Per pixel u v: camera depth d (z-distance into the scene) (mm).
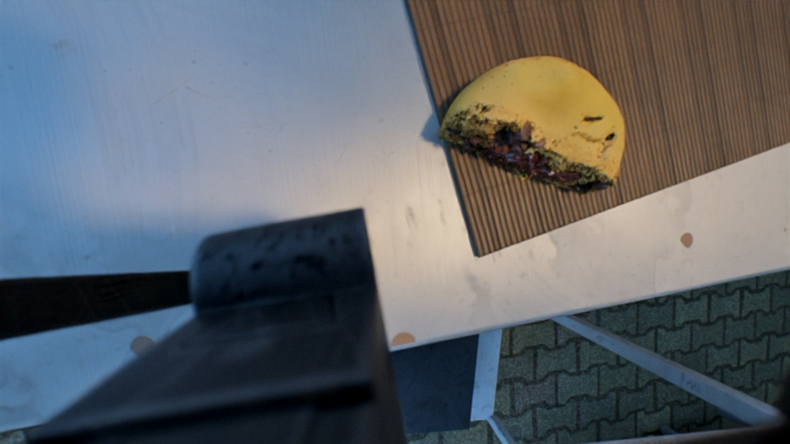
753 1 158
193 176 110
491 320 141
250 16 111
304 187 119
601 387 1160
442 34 123
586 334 505
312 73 117
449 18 123
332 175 121
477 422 1052
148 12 104
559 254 147
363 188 124
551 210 140
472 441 1051
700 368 1268
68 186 102
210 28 108
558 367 1110
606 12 139
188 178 110
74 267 104
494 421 785
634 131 147
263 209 116
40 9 98
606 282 154
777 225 179
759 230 176
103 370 108
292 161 117
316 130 119
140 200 107
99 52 102
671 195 160
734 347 1305
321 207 121
